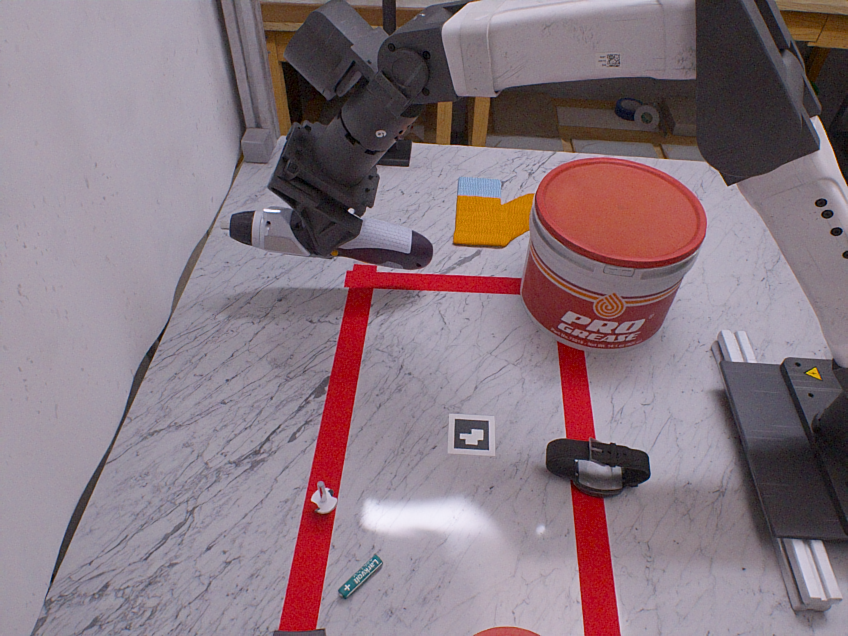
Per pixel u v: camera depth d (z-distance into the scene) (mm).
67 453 545
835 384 633
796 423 611
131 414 634
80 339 549
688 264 638
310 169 588
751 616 519
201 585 522
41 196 488
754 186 432
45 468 515
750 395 632
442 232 847
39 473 508
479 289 775
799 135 386
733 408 626
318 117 2394
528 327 735
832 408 571
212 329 716
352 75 532
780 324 753
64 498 546
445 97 490
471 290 773
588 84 2570
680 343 726
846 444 558
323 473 597
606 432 640
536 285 705
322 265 795
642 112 2376
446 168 951
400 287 772
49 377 509
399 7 1694
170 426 626
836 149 2496
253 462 603
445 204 890
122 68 600
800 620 518
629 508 583
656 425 648
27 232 468
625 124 2438
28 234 470
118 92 595
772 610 523
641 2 393
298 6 1686
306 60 528
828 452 573
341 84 541
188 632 496
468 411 652
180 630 497
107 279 599
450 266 802
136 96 632
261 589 522
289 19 1713
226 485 585
